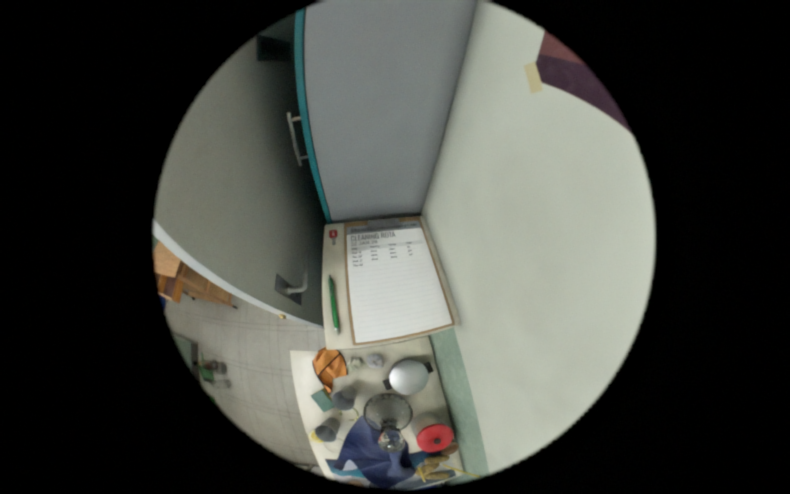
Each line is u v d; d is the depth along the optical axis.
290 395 0.711
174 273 0.349
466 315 0.314
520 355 0.161
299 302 0.400
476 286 0.279
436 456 0.230
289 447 0.358
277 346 0.933
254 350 0.837
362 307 0.328
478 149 0.226
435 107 0.261
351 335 0.293
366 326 0.306
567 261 0.112
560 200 0.115
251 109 0.167
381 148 0.321
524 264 0.172
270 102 0.224
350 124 0.260
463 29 0.118
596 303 0.074
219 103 0.082
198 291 0.609
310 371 0.412
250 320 0.979
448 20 0.104
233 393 0.482
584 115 0.059
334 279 0.359
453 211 0.338
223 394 0.409
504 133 0.167
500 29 0.076
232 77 0.078
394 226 0.460
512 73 0.110
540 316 0.142
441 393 0.425
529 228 0.161
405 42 0.144
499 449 0.113
